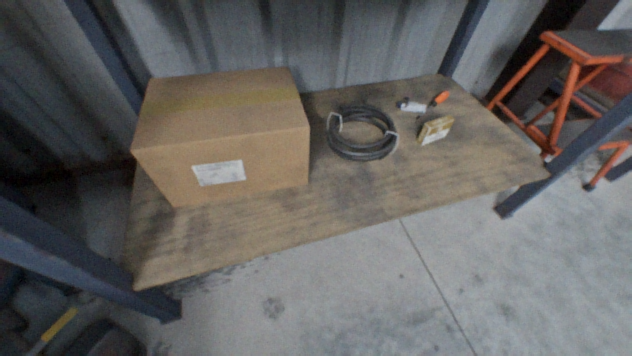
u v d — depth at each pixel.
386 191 0.670
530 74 1.053
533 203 0.967
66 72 0.716
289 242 0.570
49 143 0.856
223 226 0.587
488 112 0.904
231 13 0.727
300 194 0.652
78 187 0.923
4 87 0.698
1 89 0.699
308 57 0.896
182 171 0.527
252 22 0.759
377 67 1.015
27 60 0.664
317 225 0.599
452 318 0.710
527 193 0.811
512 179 0.714
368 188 0.673
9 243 0.295
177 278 0.521
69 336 0.646
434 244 0.846
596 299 0.759
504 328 0.700
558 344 0.682
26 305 0.685
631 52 0.711
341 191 0.663
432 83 1.007
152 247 0.550
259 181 0.615
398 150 0.766
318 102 0.897
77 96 0.769
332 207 0.632
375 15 0.854
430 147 0.780
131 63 0.740
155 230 0.574
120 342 0.641
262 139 0.513
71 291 0.700
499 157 0.766
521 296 0.755
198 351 0.639
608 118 0.593
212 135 0.490
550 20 1.017
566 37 0.756
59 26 0.636
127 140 0.932
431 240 0.854
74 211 0.863
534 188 0.787
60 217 0.847
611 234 0.898
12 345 0.630
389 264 0.797
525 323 0.710
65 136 0.854
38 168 0.905
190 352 0.637
